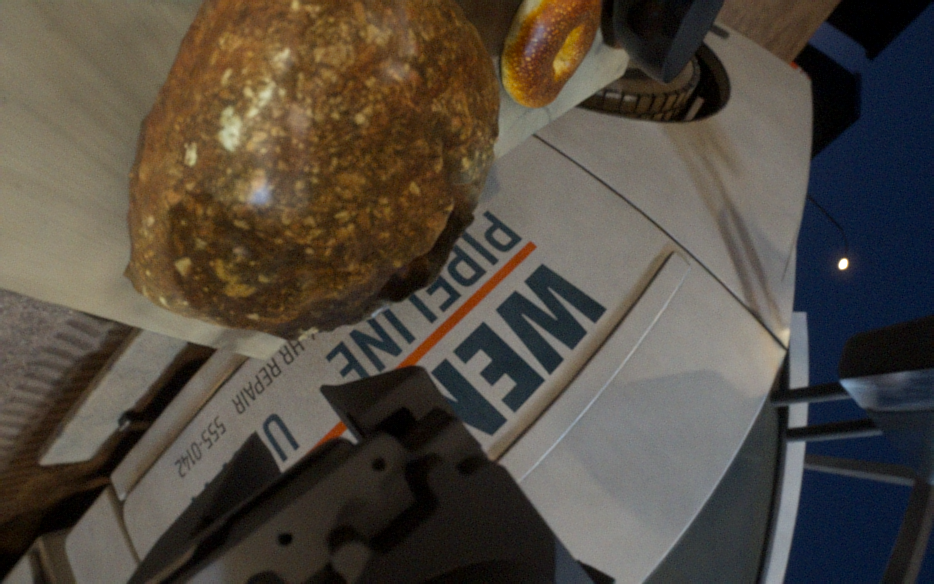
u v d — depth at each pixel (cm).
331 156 6.6
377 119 6.8
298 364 47.9
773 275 52.4
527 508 5.4
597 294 51.2
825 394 34.9
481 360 48.0
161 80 6.2
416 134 7.6
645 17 16.2
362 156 7.1
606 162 61.9
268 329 10.5
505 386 46.5
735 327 48.5
